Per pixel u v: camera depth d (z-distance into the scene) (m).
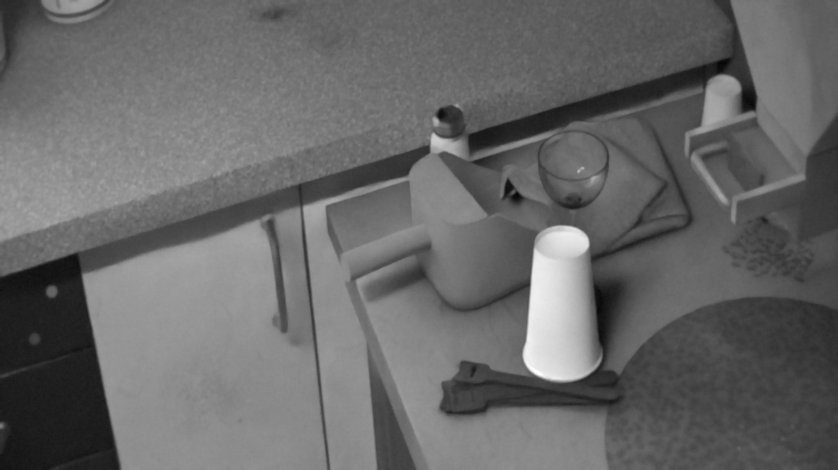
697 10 1.917
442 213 1.578
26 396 1.813
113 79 1.889
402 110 1.789
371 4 1.978
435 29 1.920
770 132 1.280
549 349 1.515
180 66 1.899
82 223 1.684
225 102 1.829
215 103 1.829
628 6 1.933
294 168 1.753
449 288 1.612
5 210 1.698
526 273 1.636
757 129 1.300
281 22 1.960
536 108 1.836
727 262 1.660
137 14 2.007
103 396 1.873
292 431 1.991
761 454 1.437
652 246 1.689
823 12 1.112
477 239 1.577
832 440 1.442
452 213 1.576
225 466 1.979
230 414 1.941
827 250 1.662
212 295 1.844
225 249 1.819
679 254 1.676
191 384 1.896
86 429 1.870
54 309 1.770
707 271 1.651
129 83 1.878
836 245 1.668
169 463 1.943
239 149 1.753
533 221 1.721
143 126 1.804
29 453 1.855
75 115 1.834
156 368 1.865
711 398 1.499
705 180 1.257
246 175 1.734
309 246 1.862
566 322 1.500
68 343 1.800
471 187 1.708
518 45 1.879
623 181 1.738
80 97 1.864
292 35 1.934
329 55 1.891
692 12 1.914
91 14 2.005
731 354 1.544
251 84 1.854
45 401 1.827
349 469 2.059
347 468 2.057
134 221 1.708
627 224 1.697
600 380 1.524
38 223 1.674
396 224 1.750
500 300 1.639
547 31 1.899
